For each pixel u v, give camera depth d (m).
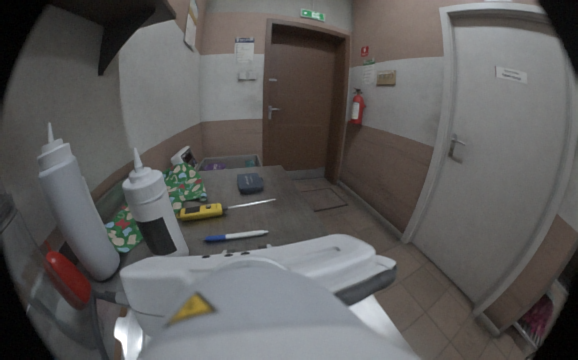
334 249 0.127
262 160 2.021
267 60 1.557
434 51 0.783
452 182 0.932
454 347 0.333
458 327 0.448
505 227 0.466
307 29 1.523
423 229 1.203
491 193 0.604
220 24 1.232
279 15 1.358
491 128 0.564
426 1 0.596
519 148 0.370
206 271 0.099
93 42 0.124
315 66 1.967
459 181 0.870
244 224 0.349
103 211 0.255
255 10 1.261
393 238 1.420
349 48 1.723
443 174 1.012
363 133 1.860
